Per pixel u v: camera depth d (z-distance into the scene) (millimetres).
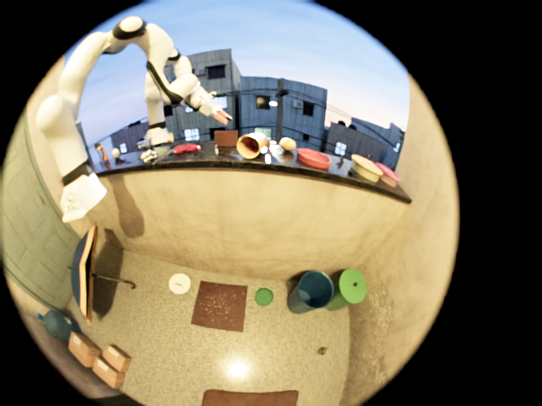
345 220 531
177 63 511
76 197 259
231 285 1013
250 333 742
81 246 606
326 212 530
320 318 734
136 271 1092
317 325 699
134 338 644
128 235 1017
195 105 527
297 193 506
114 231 1052
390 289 368
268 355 605
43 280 398
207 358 609
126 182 622
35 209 397
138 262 1164
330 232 599
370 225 506
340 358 430
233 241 772
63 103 87
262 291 970
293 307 767
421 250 202
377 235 533
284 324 761
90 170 292
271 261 847
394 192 332
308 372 435
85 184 282
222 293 967
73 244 883
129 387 285
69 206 267
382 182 387
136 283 1005
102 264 1105
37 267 361
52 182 562
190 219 716
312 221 579
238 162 453
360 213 483
